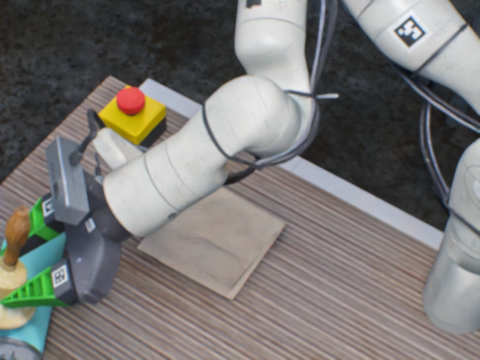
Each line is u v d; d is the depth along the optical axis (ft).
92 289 3.083
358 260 4.081
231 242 4.086
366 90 8.582
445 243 3.572
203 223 4.141
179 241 4.080
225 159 2.954
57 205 2.958
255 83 2.906
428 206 7.829
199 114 3.022
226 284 3.965
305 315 3.914
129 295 3.948
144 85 4.664
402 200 7.859
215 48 8.846
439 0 3.189
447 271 3.614
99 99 4.590
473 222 3.309
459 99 7.565
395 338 3.858
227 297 3.934
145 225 3.118
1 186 4.264
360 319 3.908
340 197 4.290
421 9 3.155
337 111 8.421
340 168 8.041
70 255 3.172
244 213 4.160
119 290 3.961
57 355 3.770
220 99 2.955
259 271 4.036
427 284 3.871
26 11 9.095
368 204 4.271
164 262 4.030
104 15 9.079
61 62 8.694
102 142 3.201
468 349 3.833
